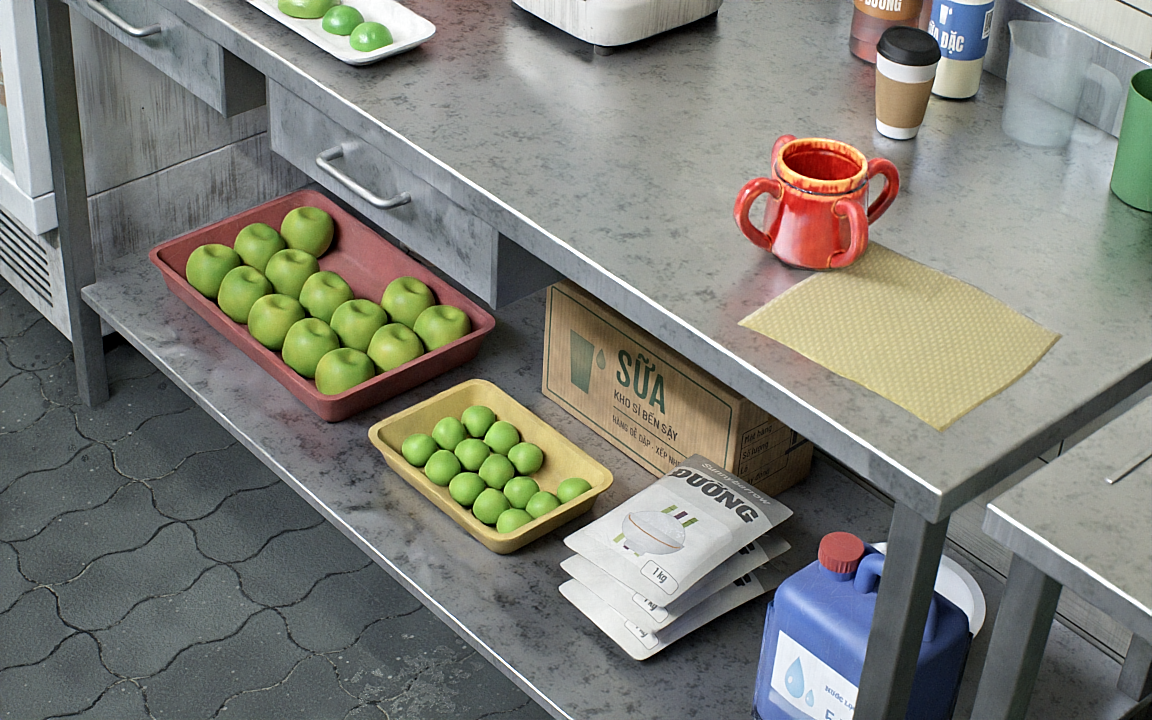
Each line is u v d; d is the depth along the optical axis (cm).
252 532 275.3
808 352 169.2
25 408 295.5
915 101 196.9
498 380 270.3
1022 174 196.1
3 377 301.5
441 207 200.7
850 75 211.5
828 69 212.4
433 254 205.2
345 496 249.0
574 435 261.3
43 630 257.0
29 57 270.1
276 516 278.4
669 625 227.5
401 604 265.0
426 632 260.8
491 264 197.5
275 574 268.5
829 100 206.6
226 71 226.2
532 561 240.8
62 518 275.5
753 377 167.4
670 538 224.7
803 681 209.9
